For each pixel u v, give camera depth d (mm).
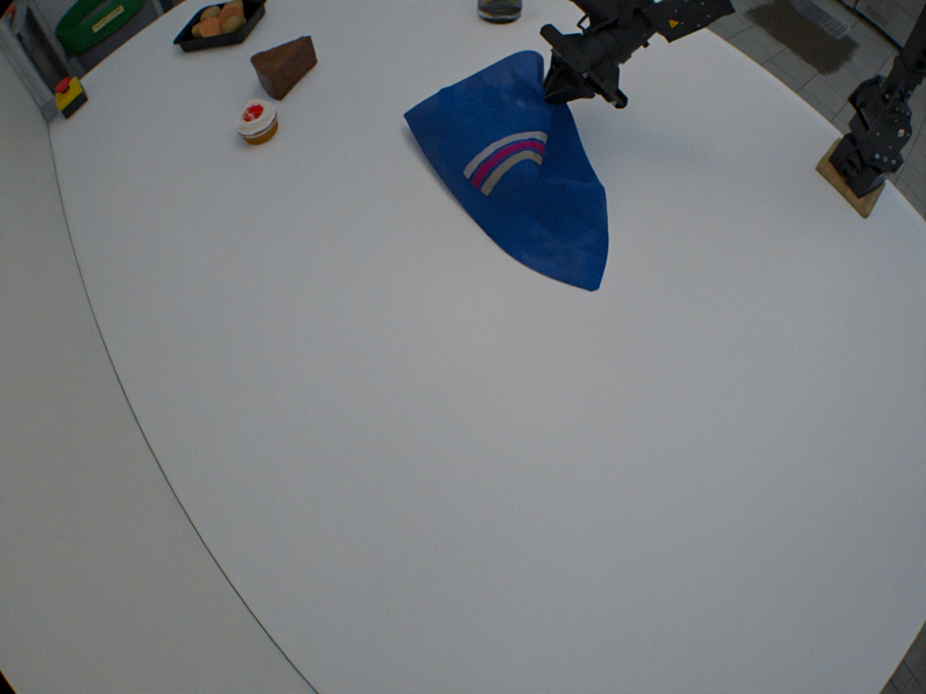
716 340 592
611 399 568
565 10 824
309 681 456
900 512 503
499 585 499
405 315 605
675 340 592
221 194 676
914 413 550
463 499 532
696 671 456
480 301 610
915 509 502
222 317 606
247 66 785
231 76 778
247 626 448
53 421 352
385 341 593
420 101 729
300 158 694
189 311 610
